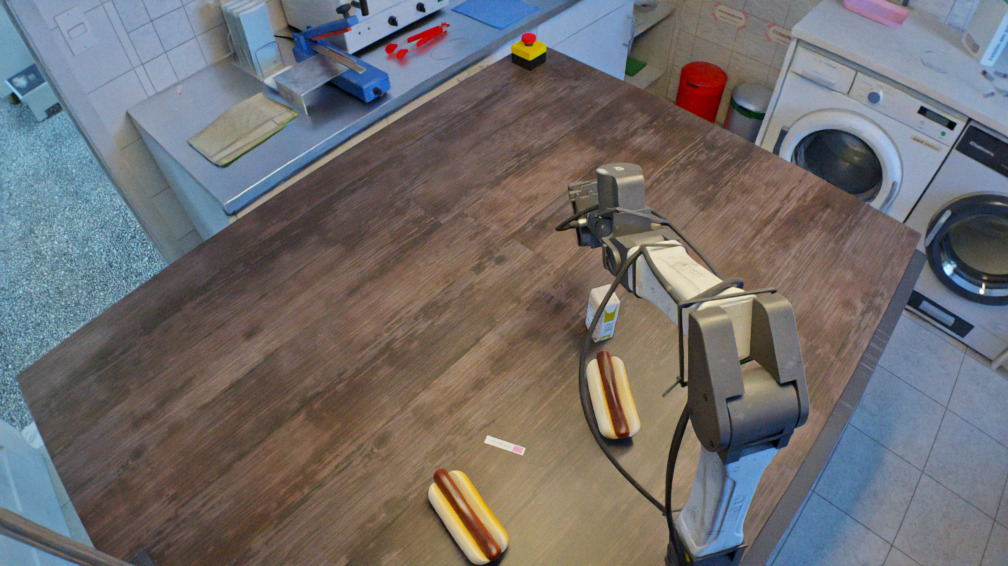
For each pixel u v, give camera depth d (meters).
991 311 1.807
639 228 0.712
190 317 1.005
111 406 0.889
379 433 0.867
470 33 1.646
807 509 1.635
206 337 0.978
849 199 1.181
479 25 1.677
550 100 1.403
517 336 0.976
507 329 0.985
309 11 1.554
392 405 0.897
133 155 1.549
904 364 1.939
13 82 2.956
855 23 1.732
